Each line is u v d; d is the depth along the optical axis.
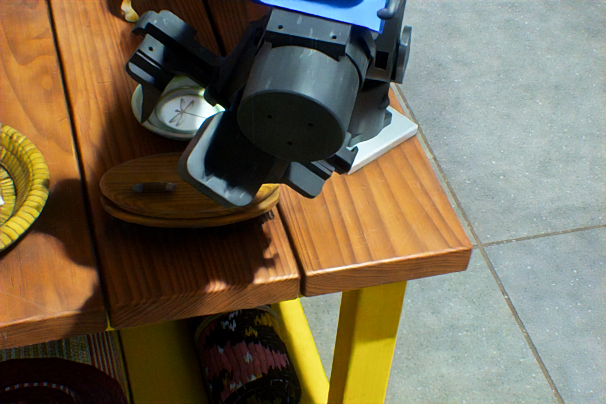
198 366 1.304
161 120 0.976
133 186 0.854
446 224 0.920
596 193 1.724
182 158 0.663
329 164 0.757
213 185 0.653
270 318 1.258
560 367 1.476
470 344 1.496
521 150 1.785
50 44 1.058
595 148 1.800
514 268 1.599
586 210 1.696
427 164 0.971
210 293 0.855
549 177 1.744
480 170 1.745
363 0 0.606
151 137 0.973
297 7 0.610
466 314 1.533
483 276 1.585
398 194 0.941
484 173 1.741
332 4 0.607
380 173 0.959
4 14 1.087
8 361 1.040
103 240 0.882
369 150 0.962
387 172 0.960
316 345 1.478
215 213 0.866
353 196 0.936
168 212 0.855
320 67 0.602
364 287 0.901
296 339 1.342
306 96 0.590
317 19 0.609
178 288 0.852
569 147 1.798
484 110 1.852
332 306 1.528
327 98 0.595
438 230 0.914
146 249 0.878
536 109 1.862
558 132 1.823
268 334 1.233
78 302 0.836
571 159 1.777
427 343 1.492
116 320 0.847
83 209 0.906
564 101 1.882
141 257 0.872
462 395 1.435
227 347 1.216
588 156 1.785
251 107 0.607
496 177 1.736
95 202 0.912
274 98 0.597
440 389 1.440
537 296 1.563
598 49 1.996
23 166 0.902
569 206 1.700
